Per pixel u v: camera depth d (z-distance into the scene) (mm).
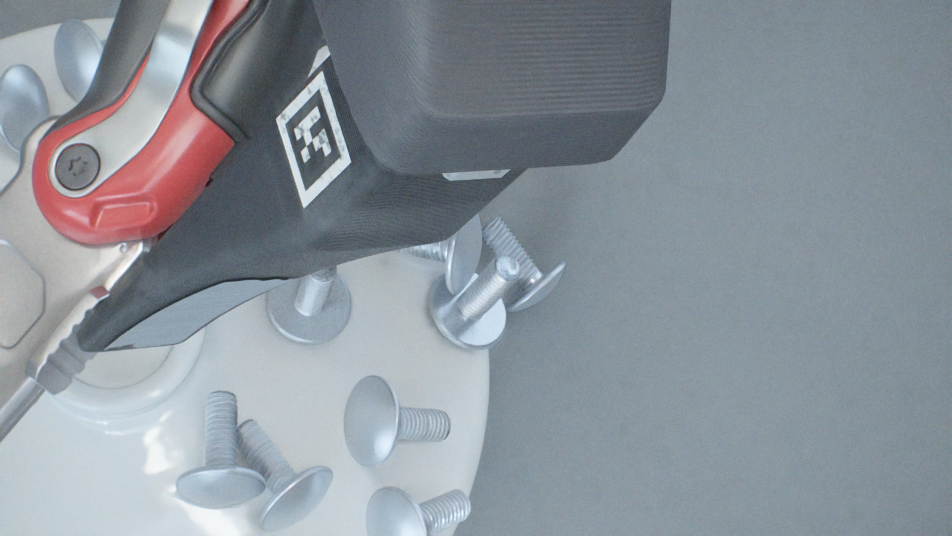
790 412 607
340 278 528
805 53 635
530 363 607
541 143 357
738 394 608
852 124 630
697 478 601
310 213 371
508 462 600
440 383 533
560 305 612
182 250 400
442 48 340
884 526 599
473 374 536
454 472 530
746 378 609
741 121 628
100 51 533
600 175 623
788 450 604
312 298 518
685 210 621
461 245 526
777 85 632
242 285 407
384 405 513
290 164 373
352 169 363
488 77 345
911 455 605
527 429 603
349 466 522
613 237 618
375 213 369
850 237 621
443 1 339
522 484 599
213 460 508
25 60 551
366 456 516
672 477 601
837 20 638
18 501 513
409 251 535
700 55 633
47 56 551
